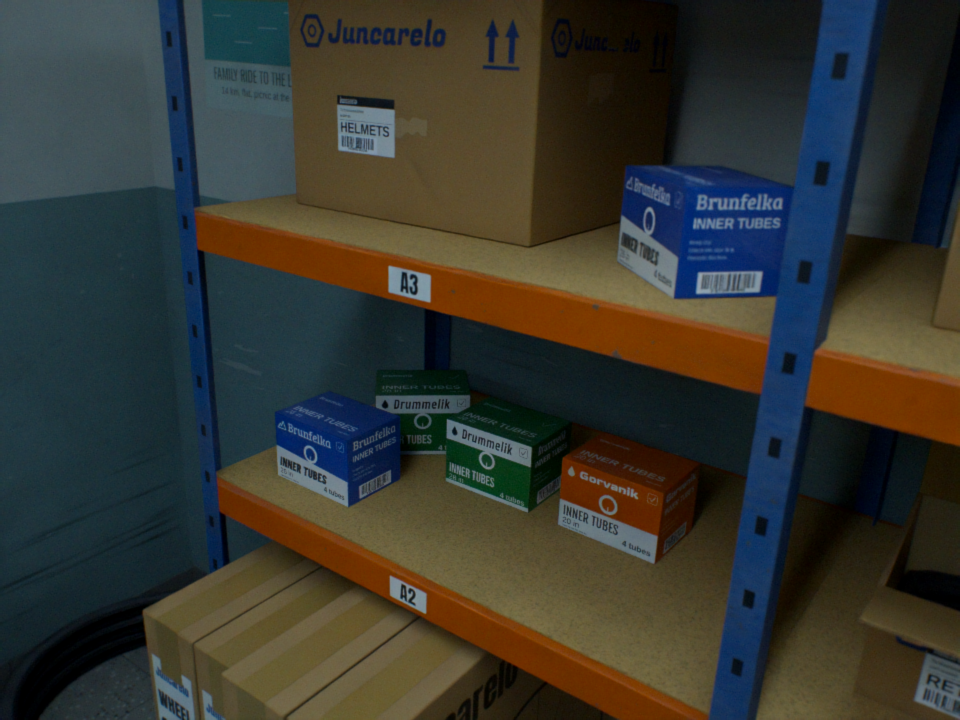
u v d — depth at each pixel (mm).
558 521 1175
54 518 2082
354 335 1804
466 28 959
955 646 710
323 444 1198
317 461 1216
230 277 2008
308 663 1013
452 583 1040
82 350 2037
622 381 1436
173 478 2343
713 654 934
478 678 1041
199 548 2426
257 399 2071
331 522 1163
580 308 798
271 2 1693
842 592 1052
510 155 968
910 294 850
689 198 768
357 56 1065
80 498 2126
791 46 1141
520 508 1210
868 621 732
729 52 1191
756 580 759
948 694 822
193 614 1155
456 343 1637
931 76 1053
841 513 1236
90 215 1974
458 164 1016
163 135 2020
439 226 1058
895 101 1084
